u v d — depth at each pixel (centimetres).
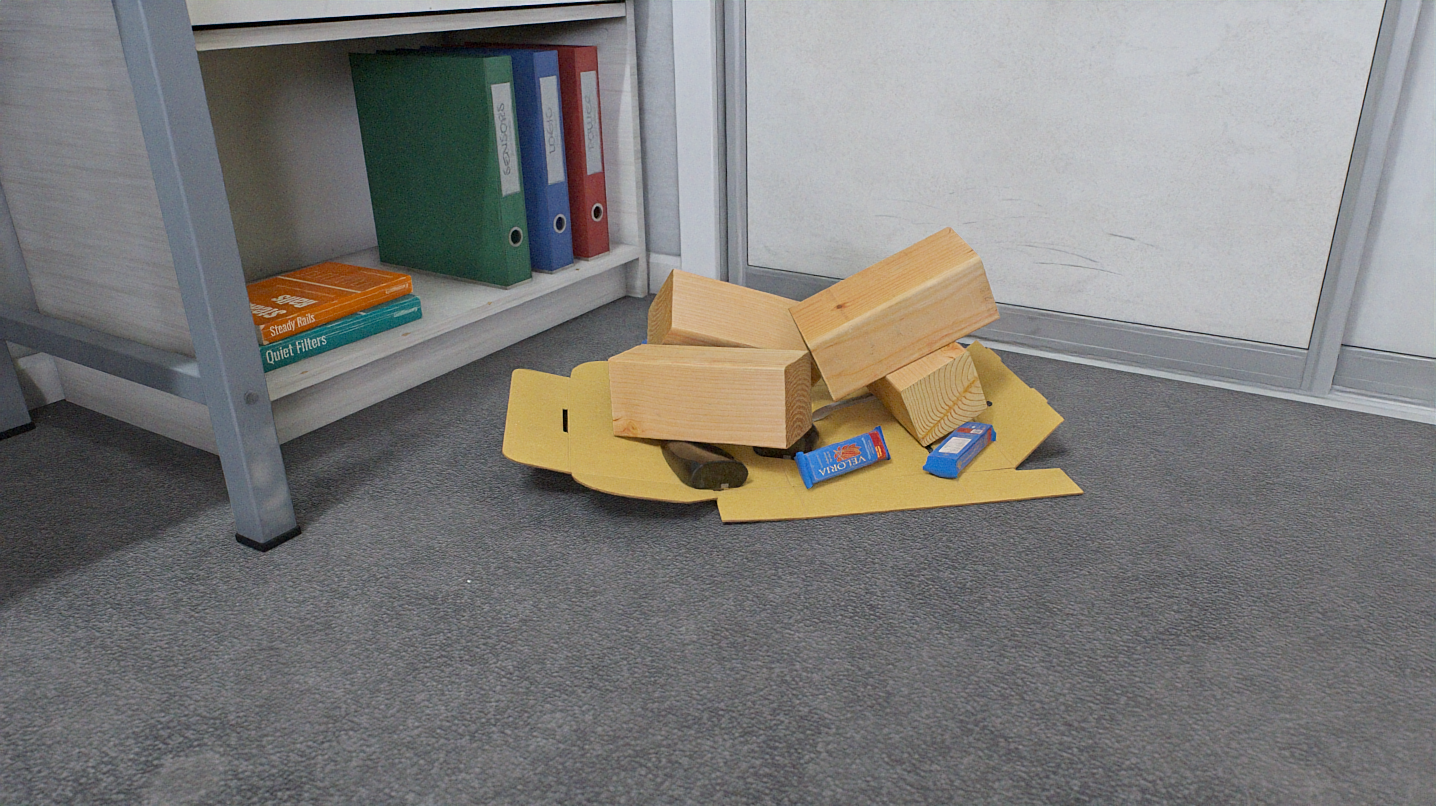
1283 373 128.9
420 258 154.7
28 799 69.6
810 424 114.2
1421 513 102.0
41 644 85.7
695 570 94.5
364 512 105.6
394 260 158.2
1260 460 113.2
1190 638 83.9
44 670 82.5
